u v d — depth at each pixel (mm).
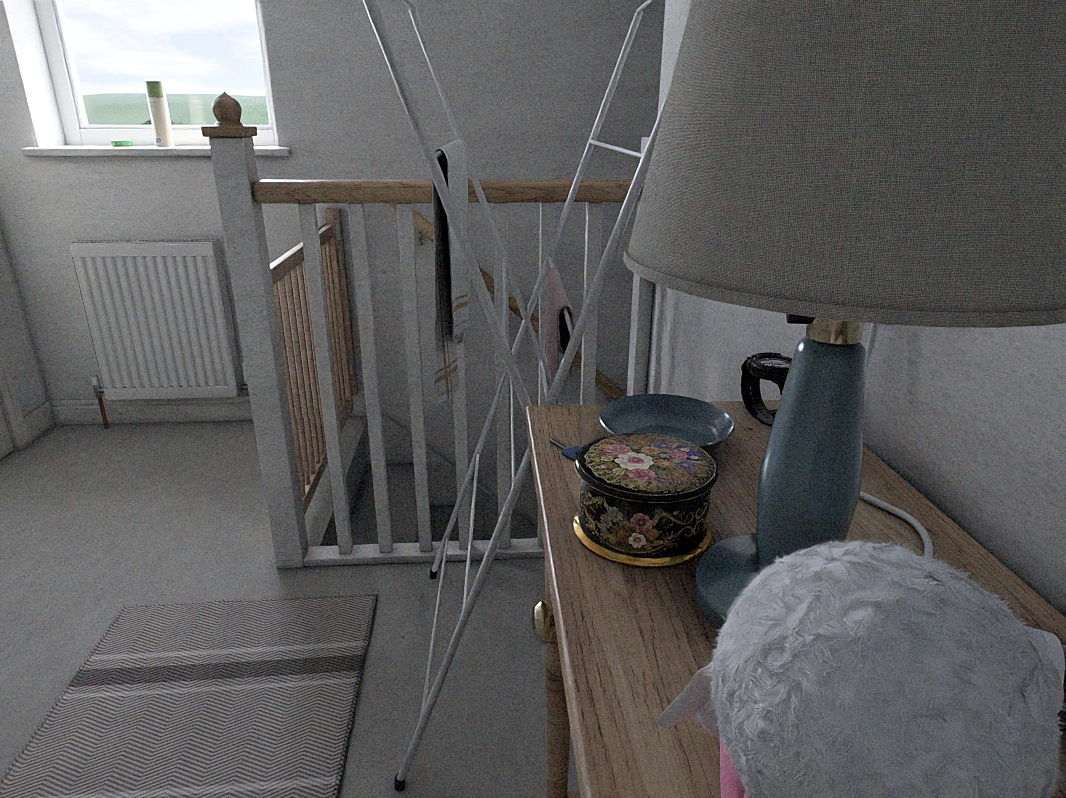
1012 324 270
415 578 1779
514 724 1352
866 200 270
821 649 172
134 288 2405
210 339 2494
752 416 751
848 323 378
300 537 1794
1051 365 481
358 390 2704
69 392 2626
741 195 296
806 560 198
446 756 1284
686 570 495
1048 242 267
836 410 389
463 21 2261
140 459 2388
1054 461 480
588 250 1581
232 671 1471
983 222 263
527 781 1236
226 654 1518
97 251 2350
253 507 2098
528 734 1330
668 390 1497
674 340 1440
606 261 888
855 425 394
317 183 1478
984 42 252
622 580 484
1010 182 260
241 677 1456
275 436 1675
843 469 399
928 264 268
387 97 2329
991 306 269
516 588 1742
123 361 2496
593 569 496
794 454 404
